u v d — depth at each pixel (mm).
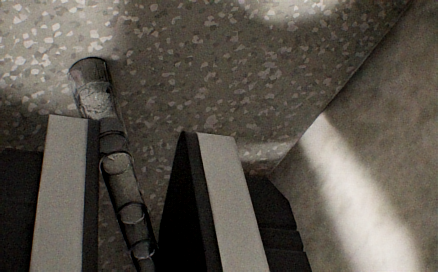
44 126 124
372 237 137
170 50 121
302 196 155
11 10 107
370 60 149
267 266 80
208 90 130
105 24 114
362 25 130
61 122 96
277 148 145
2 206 85
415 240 129
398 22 145
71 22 112
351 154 147
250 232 84
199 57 124
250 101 134
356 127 147
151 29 117
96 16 112
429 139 132
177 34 120
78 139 93
